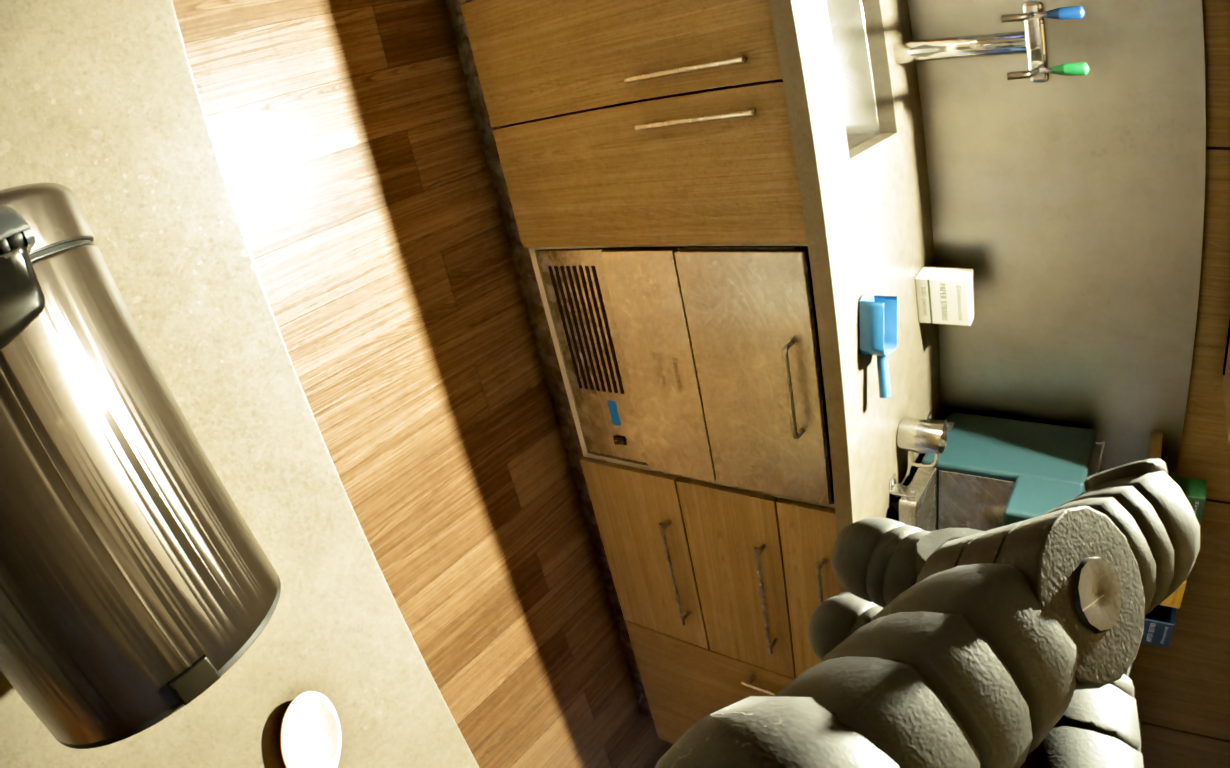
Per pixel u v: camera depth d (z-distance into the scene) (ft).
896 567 0.353
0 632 0.910
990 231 5.517
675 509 6.209
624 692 8.375
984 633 0.178
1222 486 5.091
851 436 4.785
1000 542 0.210
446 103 5.599
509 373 6.478
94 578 0.952
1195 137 4.200
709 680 7.096
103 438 0.984
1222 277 4.498
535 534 6.947
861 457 4.982
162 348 1.543
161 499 1.059
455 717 6.370
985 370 6.079
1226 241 4.376
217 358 1.652
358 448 5.372
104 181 1.387
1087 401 5.585
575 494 7.327
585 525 7.497
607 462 6.558
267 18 4.354
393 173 5.321
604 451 6.561
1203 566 5.451
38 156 1.267
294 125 4.649
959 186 5.513
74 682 0.952
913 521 5.455
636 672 8.305
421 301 5.672
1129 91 4.362
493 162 5.948
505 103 5.282
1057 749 0.202
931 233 5.814
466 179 5.859
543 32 4.768
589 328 5.951
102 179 1.383
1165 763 6.448
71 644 0.939
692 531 6.205
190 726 1.647
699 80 4.257
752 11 3.840
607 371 6.063
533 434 6.788
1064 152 4.865
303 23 4.561
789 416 5.034
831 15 4.855
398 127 5.294
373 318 5.354
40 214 0.939
